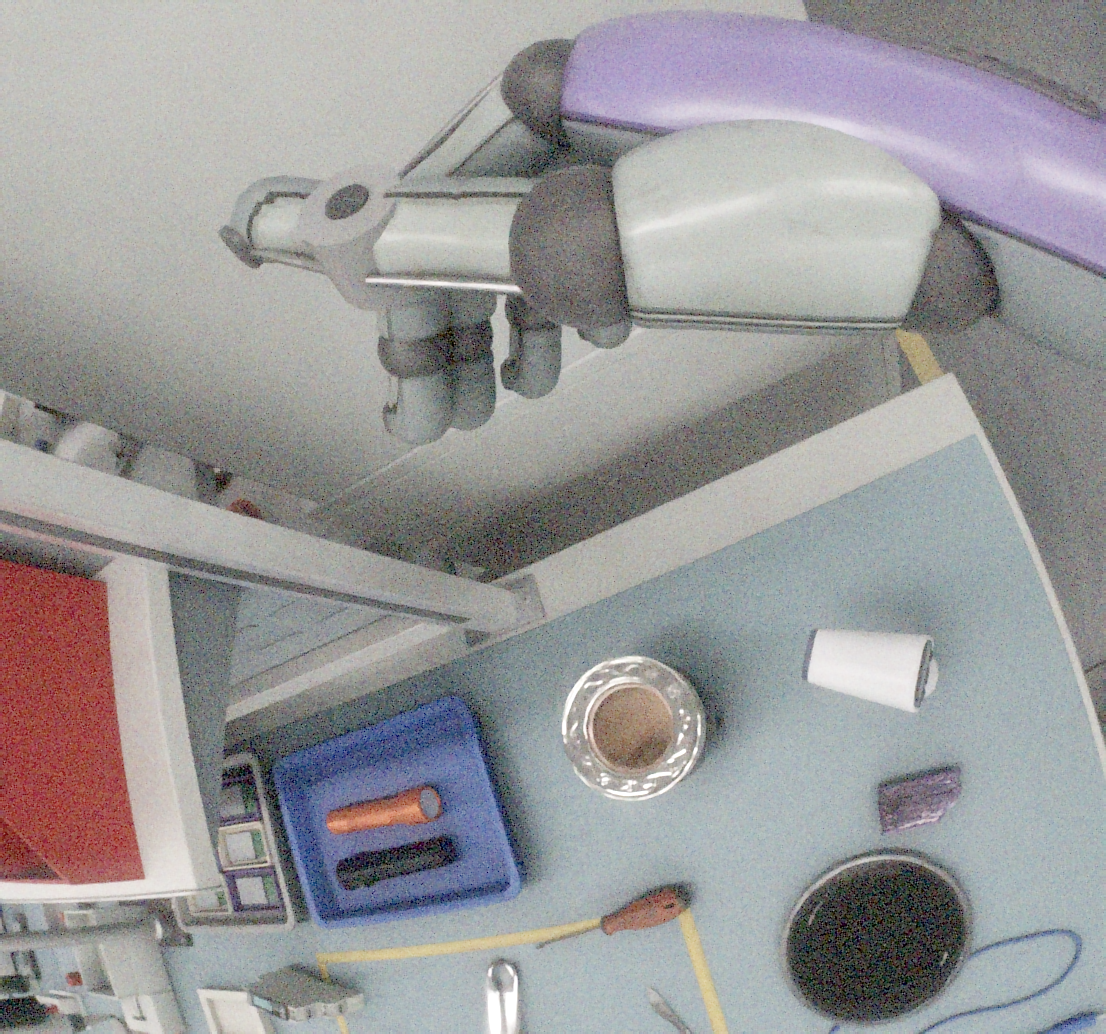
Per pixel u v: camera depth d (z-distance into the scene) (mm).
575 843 569
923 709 475
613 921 520
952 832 443
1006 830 424
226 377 417
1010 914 404
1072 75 1163
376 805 628
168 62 217
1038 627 446
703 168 77
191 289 341
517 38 265
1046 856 403
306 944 668
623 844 552
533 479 684
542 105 92
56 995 878
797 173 73
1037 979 376
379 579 479
